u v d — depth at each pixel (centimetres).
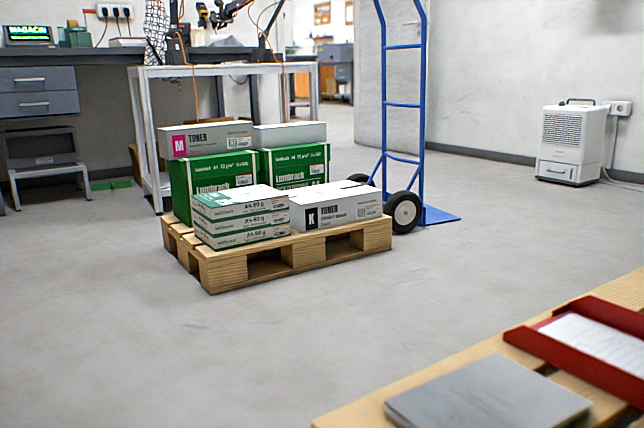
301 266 192.7
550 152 316.0
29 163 302.8
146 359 138.5
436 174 354.2
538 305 162.6
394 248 215.9
